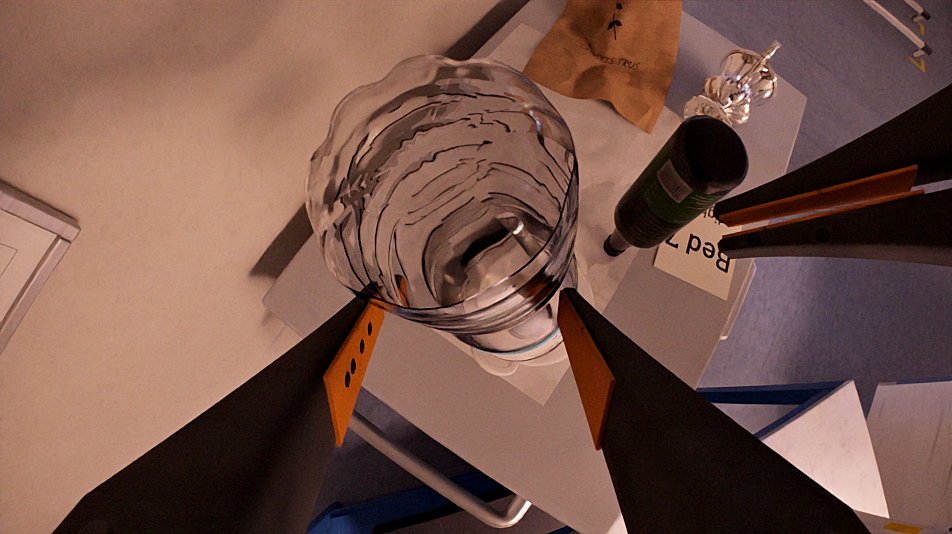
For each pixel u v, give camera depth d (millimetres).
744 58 475
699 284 469
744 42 1868
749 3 1970
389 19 419
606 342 93
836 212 83
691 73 557
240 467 51
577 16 552
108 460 385
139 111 235
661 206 313
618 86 525
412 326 447
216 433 57
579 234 481
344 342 93
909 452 1083
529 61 542
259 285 520
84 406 316
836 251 86
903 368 1435
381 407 1347
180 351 431
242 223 418
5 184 167
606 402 81
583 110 526
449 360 439
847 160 81
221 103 299
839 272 1543
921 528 338
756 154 526
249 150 364
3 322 194
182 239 346
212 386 542
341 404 86
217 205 366
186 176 310
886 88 1895
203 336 460
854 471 560
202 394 526
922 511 908
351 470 1287
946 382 1077
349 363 93
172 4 208
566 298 123
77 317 269
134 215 280
